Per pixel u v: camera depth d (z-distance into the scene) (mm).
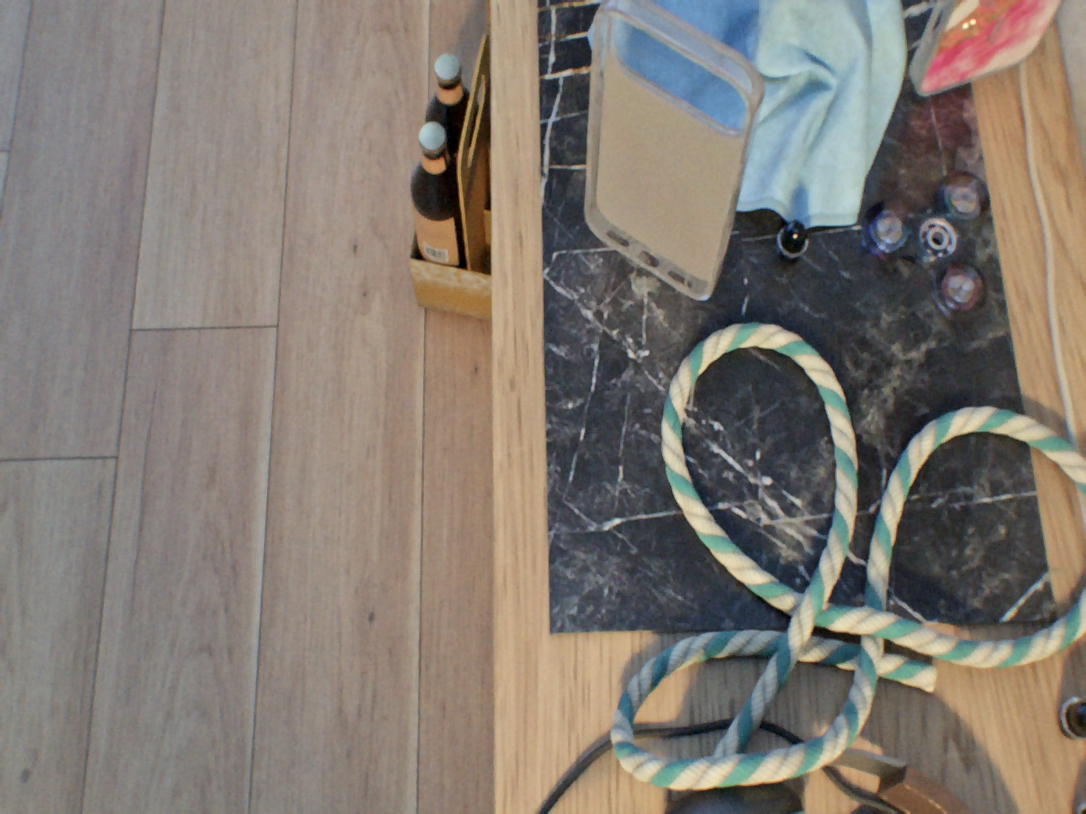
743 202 656
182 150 1603
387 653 1383
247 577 1413
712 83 680
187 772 1341
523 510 610
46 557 1422
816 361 619
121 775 1340
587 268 650
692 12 680
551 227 658
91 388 1492
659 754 570
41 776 1340
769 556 597
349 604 1402
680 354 633
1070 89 702
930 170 668
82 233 1564
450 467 1456
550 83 689
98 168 1595
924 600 590
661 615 588
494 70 696
